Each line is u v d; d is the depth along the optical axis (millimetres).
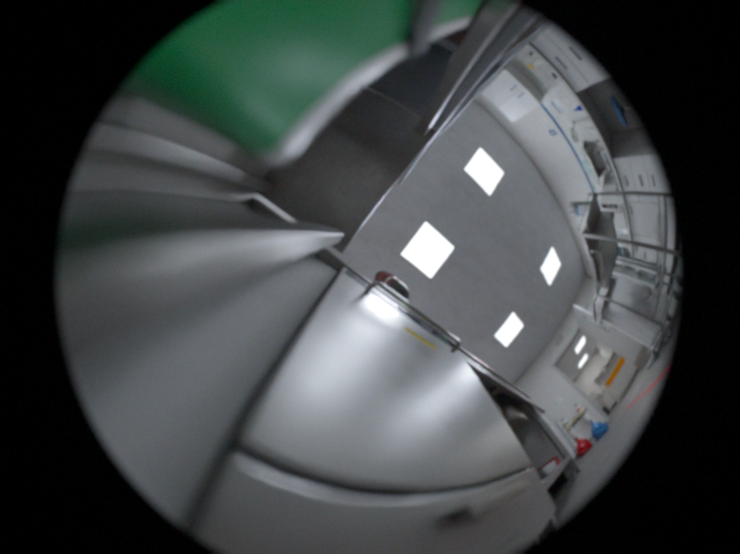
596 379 2567
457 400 287
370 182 582
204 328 135
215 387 100
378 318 423
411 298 2531
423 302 2548
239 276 114
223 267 88
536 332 2770
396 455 119
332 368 188
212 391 95
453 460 134
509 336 2740
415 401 218
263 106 59
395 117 514
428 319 550
